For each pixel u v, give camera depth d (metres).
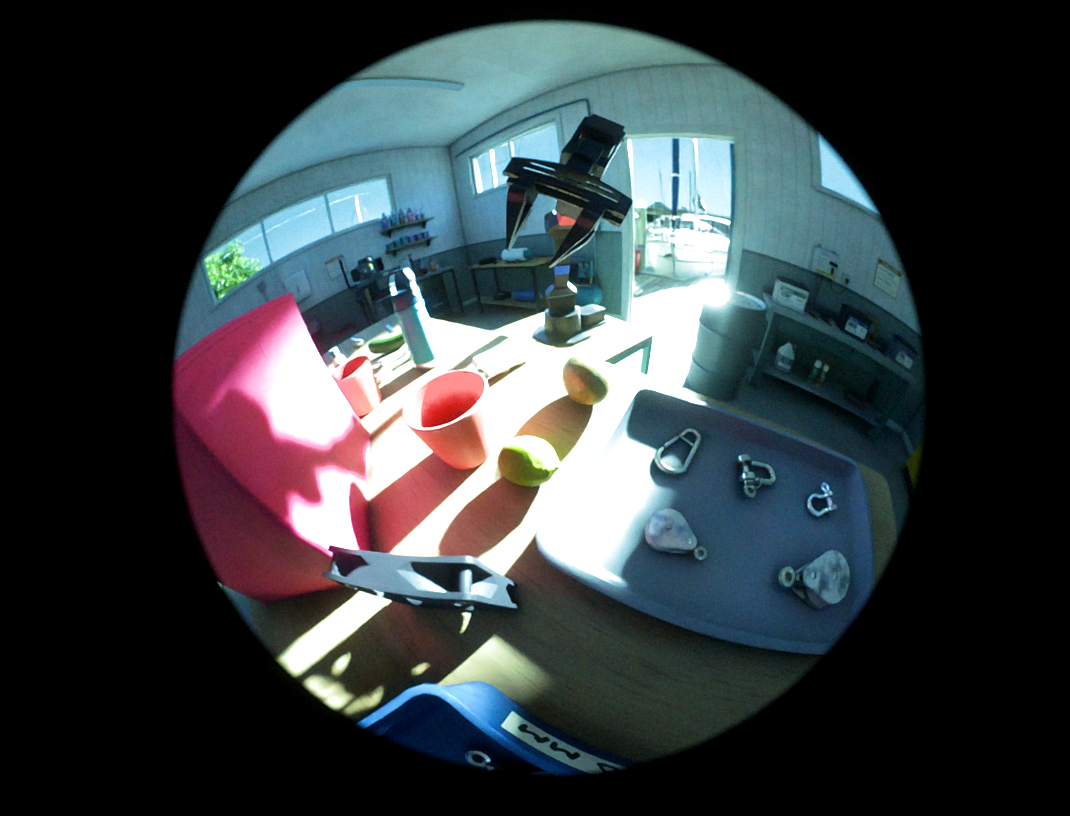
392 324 0.884
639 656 0.118
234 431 0.072
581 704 0.089
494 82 0.919
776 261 1.234
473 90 0.988
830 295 0.995
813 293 1.117
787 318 1.139
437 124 1.485
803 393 1.431
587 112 1.254
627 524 0.219
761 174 0.862
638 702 0.082
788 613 0.094
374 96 0.555
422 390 0.287
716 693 0.065
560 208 0.294
